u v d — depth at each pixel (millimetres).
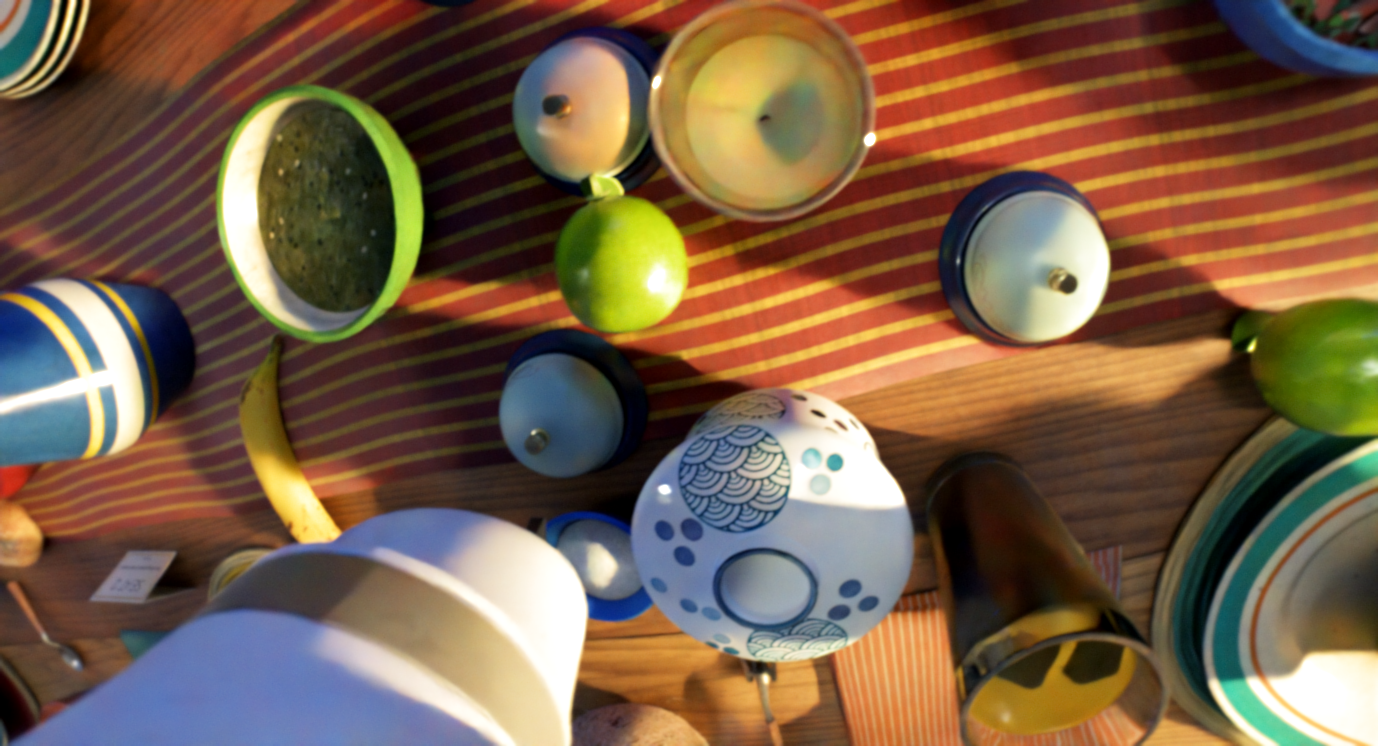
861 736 372
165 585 523
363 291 305
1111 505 301
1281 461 266
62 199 389
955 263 269
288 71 317
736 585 246
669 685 404
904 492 324
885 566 239
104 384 318
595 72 248
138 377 338
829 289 297
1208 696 318
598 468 344
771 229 294
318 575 91
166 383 368
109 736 55
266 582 89
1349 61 170
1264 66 220
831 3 254
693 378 326
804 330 306
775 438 236
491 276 332
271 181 297
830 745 396
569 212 312
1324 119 221
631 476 356
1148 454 287
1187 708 324
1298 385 210
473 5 285
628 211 258
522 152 307
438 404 366
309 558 97
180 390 393
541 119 256
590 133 256
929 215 275
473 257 331
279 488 390
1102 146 246
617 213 256
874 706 370
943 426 308
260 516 445
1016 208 239
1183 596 301
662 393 332
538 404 300
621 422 319
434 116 309
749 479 237
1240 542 284
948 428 308
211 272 377
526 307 333
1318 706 288
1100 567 309
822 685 378
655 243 258
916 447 315
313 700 67
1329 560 272
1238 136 230
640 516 260
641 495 261
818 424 263
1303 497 251
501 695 90
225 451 428
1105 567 309
